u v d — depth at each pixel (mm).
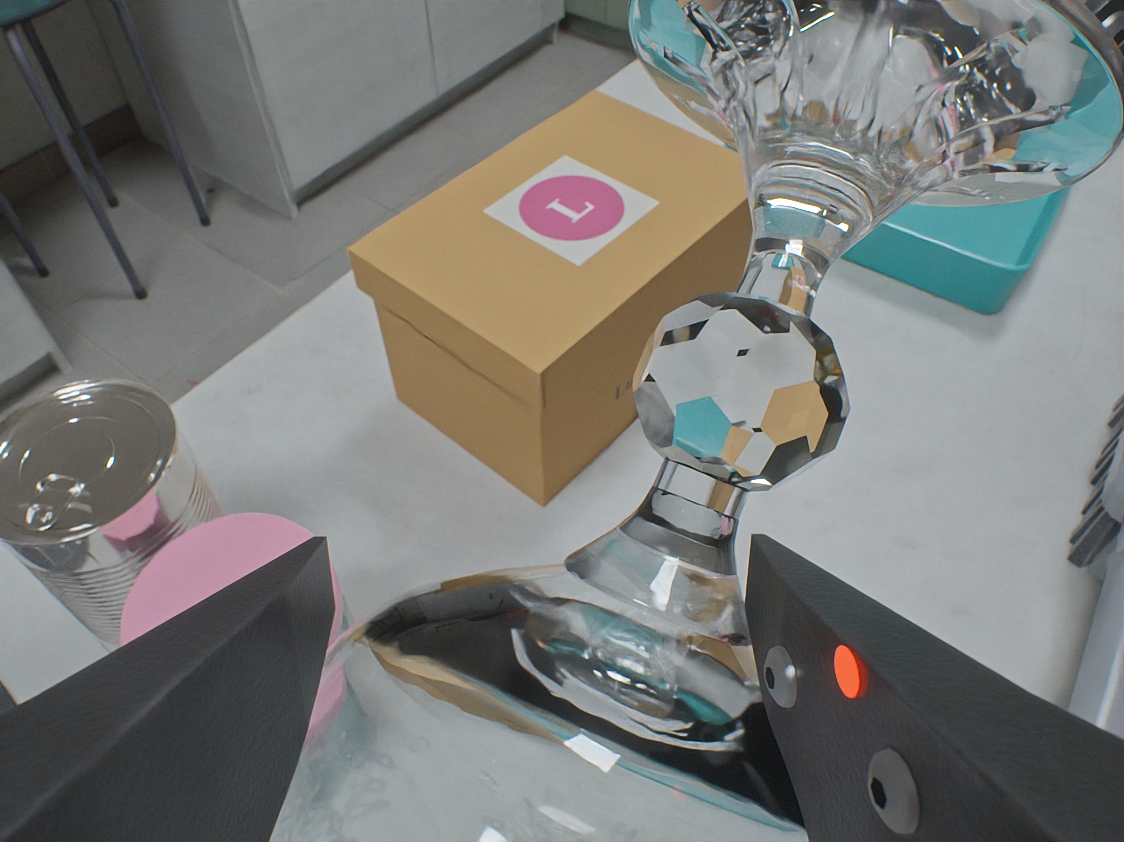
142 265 1851
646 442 451
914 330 500
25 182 1991
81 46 1956
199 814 69
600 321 356
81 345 1700
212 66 1734
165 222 1944
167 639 72
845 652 70
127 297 1787
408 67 1978
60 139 1482
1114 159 607
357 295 525
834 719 74
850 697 71
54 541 292
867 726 68
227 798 73
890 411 462
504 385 364
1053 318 505
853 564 404
